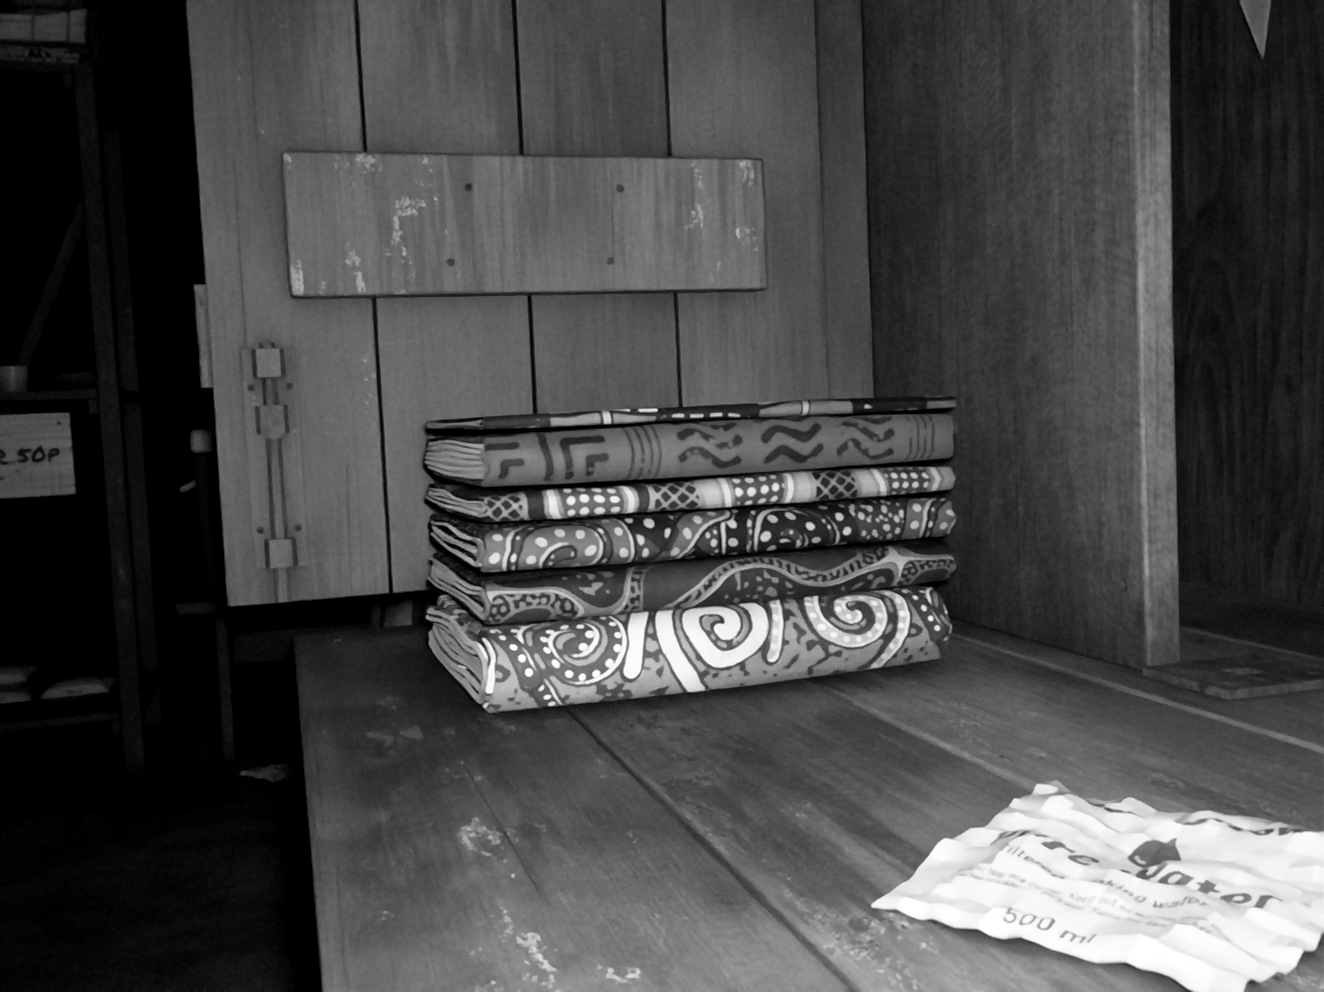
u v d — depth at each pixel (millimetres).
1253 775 545
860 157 1149
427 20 1002
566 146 1039
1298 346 1038
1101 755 584
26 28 2469
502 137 1024
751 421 735
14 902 1899
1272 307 1062
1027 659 807
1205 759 571
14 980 1626
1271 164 1054
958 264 913
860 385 1160
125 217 2859
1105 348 759
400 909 435
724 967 379
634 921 416
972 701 698
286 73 974
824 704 705
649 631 718
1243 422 1101
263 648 2816
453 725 694
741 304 1090
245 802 2352
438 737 669
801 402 735
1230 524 1124
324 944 411
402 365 1009
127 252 2863
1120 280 742
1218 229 1116
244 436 978
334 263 969
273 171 974
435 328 1016
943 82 918
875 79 1018
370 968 389
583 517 742
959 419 925
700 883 447
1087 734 621
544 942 403
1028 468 844
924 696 714
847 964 379
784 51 1090
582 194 1022
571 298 1046
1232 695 673
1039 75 806
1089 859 433
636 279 1039
